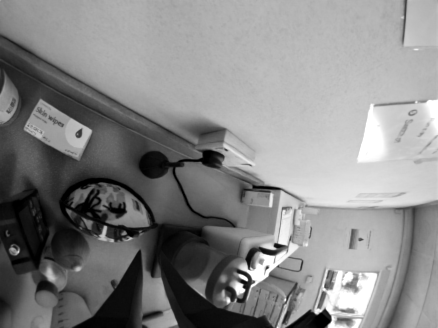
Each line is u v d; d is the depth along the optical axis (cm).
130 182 28.5
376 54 7.1
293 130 22.0
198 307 5.0
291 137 24.2
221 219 51.2
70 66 12.8
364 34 6.2
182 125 27.6
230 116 22.0
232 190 57.1
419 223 84.1
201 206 44.4
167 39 10.7
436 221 53.5
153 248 30.7
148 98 20.3
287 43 9.6
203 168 46.0
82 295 14.4
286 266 189.4
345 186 50.1
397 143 15.9
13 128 9.3
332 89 12.6
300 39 8.9
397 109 10.6
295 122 19.9
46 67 10.6
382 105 11.5
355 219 157.8
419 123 10.1
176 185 38.0
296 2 6.2
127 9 7.3
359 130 17.1
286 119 19.7
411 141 13.8
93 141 22.7
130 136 29.0
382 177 32.2
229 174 55.1
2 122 6.7
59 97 16.5
